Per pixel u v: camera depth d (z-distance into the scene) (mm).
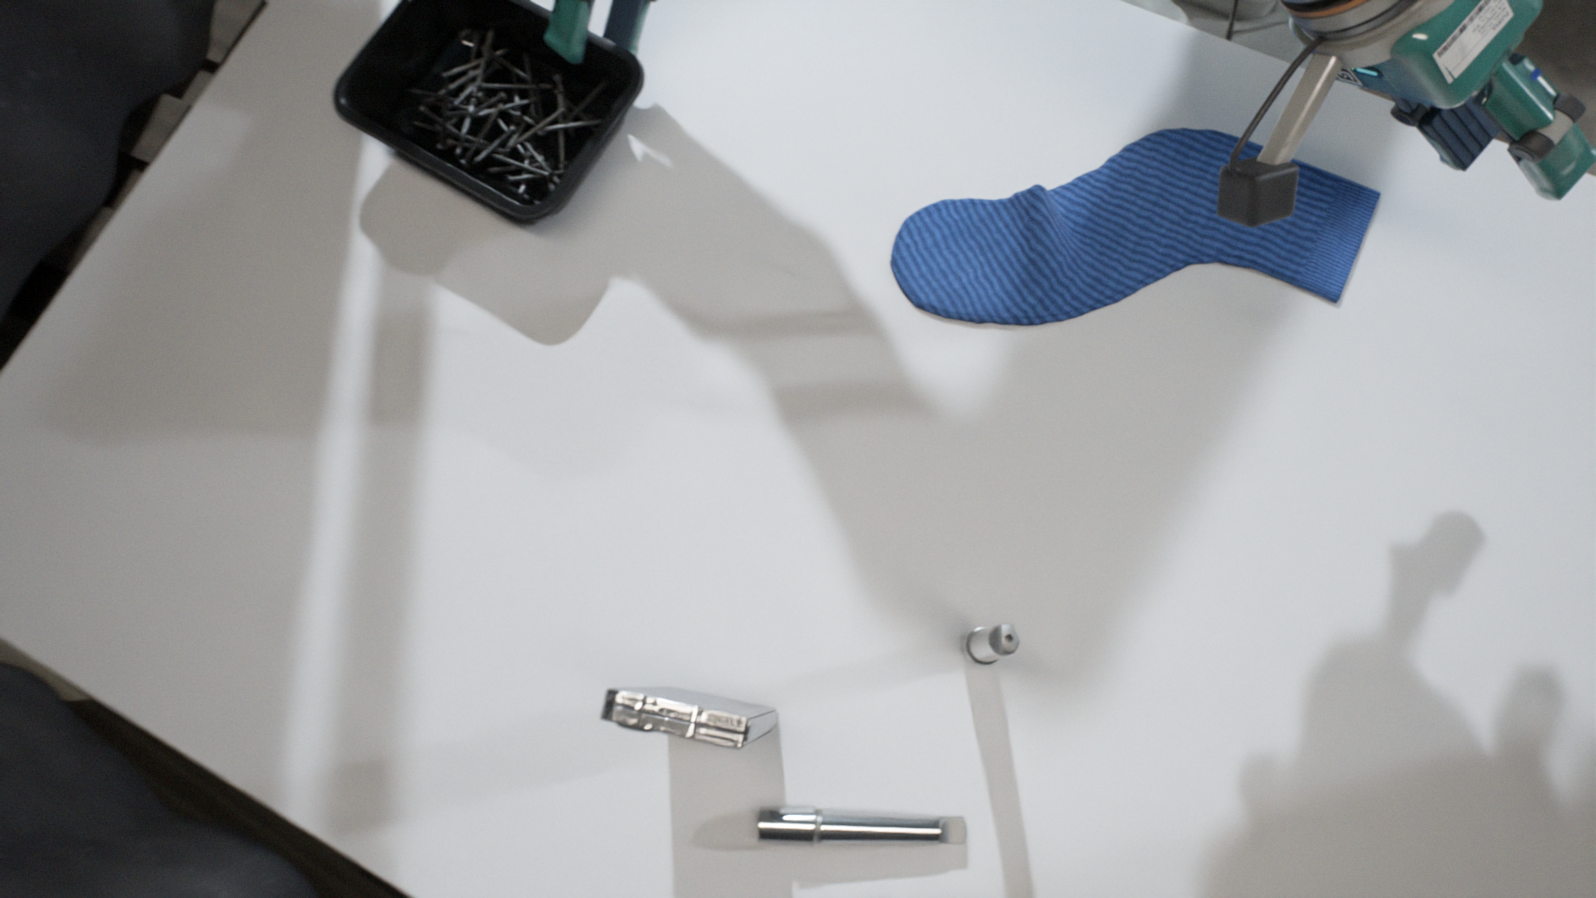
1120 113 631
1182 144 615
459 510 589
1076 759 530
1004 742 534
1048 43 648
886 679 547
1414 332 580
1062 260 591
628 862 530
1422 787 515
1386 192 605
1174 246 600
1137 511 563
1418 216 599
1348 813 514
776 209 629
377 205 648
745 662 554
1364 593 543
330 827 545
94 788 520
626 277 623
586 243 631
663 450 591
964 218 614
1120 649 543
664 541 576
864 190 628
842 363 598
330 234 645
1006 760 532
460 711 557
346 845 542
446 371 613
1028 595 554
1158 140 619
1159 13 1334
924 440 582
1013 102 638
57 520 604
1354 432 567
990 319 596
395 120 654
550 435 598
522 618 569
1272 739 526
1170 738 529
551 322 618
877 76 650
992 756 533
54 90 620
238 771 556
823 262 617
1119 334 592
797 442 587
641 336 611
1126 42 645
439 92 654
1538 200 597
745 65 659
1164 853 515
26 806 472
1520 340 575
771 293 613
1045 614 551
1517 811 509
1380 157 611
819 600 561
